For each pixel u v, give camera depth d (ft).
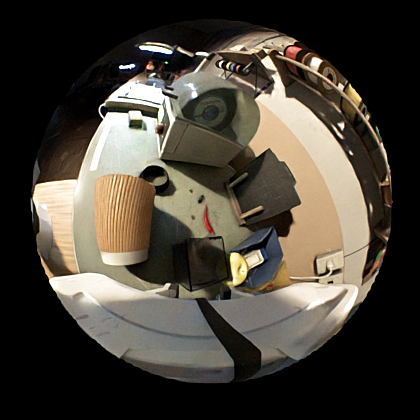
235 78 1.432
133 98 0.800
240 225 1.161
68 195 0.472
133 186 0.363
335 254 0.608
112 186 0.306
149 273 0.485
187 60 2.495
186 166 1.037
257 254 0.931
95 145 0.495
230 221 1.088
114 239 0.282
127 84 0.858
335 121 0.495
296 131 0.969
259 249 1.004
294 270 1.088
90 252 0.312
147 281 0.454
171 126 0.599
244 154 1.647
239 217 1.126
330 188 0.764
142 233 0.385
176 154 0.876
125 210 0.330
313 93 0.552
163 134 0.715
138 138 0.800
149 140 0.875
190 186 0.960
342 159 0.581
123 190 0.329
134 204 0.365
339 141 0.551
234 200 1.200
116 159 0.606
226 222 1.046
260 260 0.912
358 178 0.430
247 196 1.123
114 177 0.312
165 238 0.641
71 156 1.469
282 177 0.820
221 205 1.107
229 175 1.482
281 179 0.829
